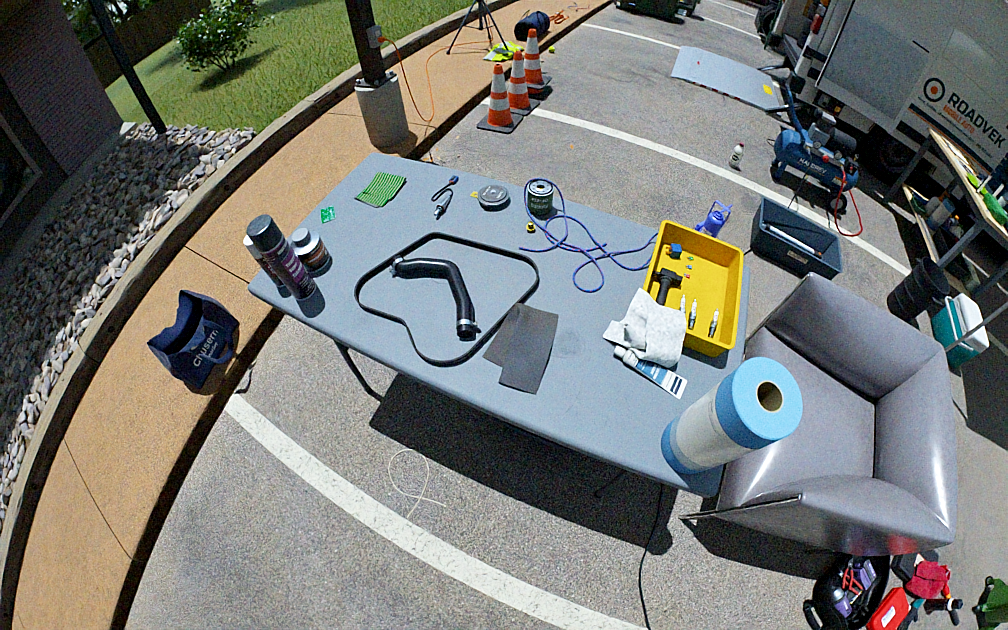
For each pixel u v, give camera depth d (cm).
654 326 70.7
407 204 97.9
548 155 227.0
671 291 83.5
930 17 103.1
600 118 253.9
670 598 108.5
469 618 106.4
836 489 63.1
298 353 156.5
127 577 87.2
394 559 116.0
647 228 94.0
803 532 76.6
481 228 93.0
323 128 237.0
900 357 82.6
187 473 124.1
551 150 230.0
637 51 340.9
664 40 373.6
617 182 214.6
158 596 92.1
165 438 121.9
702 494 62.6
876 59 160.2
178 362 121.6
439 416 144.1
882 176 244.0
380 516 123.8
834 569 100.2
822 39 186.8
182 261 174.7
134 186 202.8
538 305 81.7
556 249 89.7
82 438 114.4
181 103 322.4
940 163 188.3
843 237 202.2
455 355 75.6
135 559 93.2
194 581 100.2
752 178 226.0
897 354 82.8
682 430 57.0
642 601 107.2
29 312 140.0
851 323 88.0
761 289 176.8
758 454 92.6
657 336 70.5
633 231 93.2
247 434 136.2
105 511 98.7
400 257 84.2
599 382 72.9
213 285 164.7
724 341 73.5
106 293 147.2
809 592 102.5
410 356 75.4
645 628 103.3
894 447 77.4
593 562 116.8
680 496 127.9
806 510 62.3
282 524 118.8
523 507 127.2
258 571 107.8
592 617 106.5
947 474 58.7
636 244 91.0
